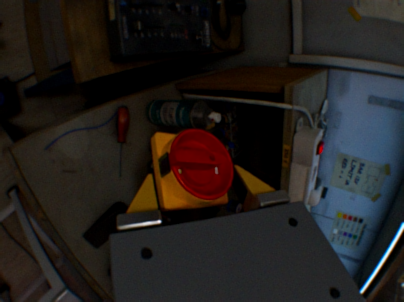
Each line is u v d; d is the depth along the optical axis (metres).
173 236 0.123
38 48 0.594
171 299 0.097
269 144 0.880
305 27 0.571
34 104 0.790
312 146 0.395
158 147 0.172
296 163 0.439
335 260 0.127
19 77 0.686
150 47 0.374
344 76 0.580
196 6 0.428
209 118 0.412
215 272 0.111
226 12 0.577
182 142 0.181
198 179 0.174
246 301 0.102
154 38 0.373
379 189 0.685
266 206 0.162
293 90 0.354
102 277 0.463
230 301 0.101
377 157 0.640
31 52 0.576
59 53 0.339
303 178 0.442
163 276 0.104
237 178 0.189
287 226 0.141
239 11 0.578
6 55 0.591
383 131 0.589
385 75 0.511
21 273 0.854
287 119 0.389
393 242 0.496
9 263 0.792
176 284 0.103
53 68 0.387
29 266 0.897
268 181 0.924
